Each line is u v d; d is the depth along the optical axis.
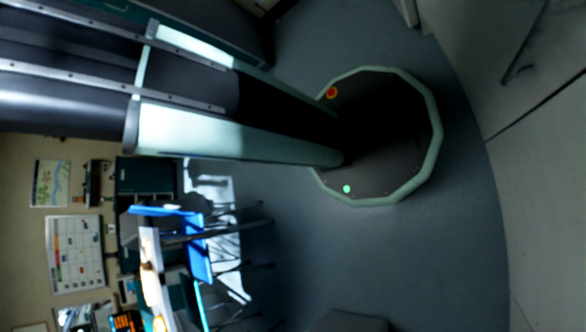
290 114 0.425
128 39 0.179
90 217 1.836
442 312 0.549
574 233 0.117
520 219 0.273
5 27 0.072
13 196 1.152
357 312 0.789
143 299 1.043
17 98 0.092
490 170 0.504
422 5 0.462
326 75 0.991
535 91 0.154
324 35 1.007
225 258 1.609
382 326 0.650
